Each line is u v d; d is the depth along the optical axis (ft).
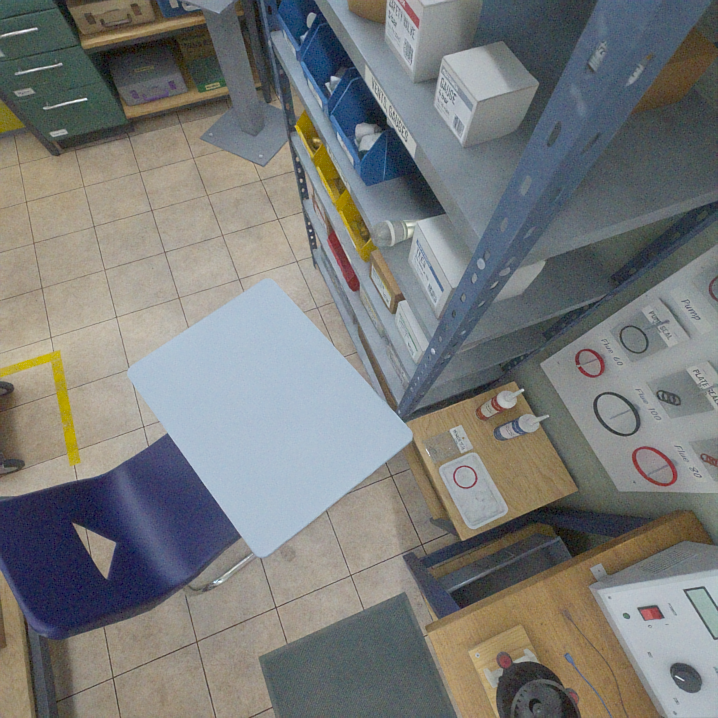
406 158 2.539
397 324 3.256
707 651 2.071
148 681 4.546
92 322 6.085
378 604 4.842
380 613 4.803
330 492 2.955
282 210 6.869
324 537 5.093
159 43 7.748
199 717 4.440
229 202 6.911
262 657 4.639
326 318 6.168
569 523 3.846
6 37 5.379
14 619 4.181
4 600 4.239
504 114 1.434
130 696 4.495
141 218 6.768
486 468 3.834
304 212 5.106
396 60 1.683
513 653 2.297
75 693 4.501
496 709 2.206
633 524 2.927
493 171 1.480
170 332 6.047
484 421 3.992
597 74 0.738
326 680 4.562
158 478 3.982
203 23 6.201
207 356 3.316
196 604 4.816
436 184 1.517
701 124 1.579
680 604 2.139
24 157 7.194
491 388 4.949
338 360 3.278
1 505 2.830
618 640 2.341
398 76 1.649
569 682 2.286
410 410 3.967
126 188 6.984
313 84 2.670
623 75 0.717
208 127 7.513
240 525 2.898
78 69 6.103
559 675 2.297
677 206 1.466
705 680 2.070
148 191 6.969
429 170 1.526
